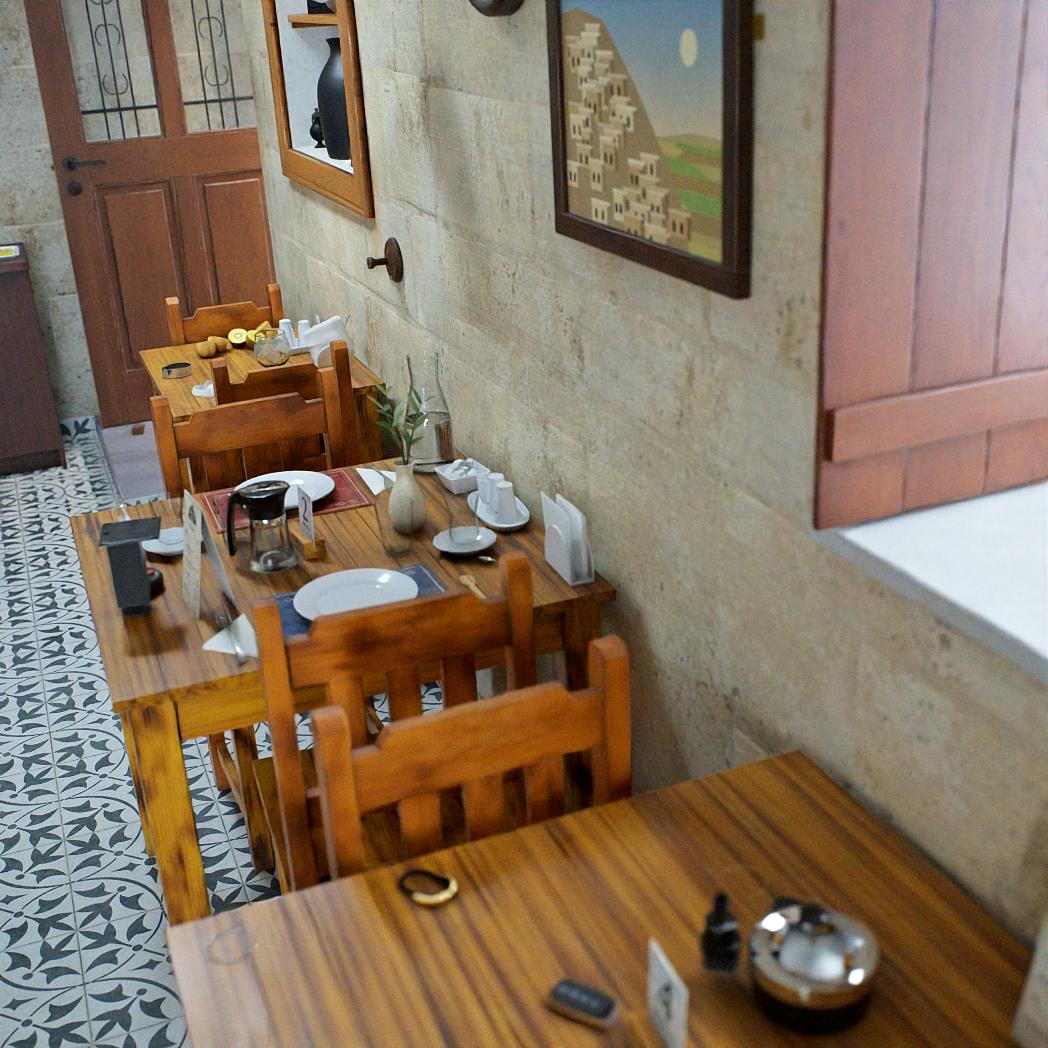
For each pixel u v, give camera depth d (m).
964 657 1.378
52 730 3.339
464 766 1.591
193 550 2.139
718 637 1.901
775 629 1.741
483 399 2.684
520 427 2.511
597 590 2.161
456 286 2.707
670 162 1.727
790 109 1.481
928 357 1.474
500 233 2.410
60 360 5.409
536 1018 1.287
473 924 1.419
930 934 1.366
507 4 2.102
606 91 1.861
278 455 3.229
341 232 3.525
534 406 2.422
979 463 1.557
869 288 1.412
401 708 1.903
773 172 1.536
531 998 1.312
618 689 1.629
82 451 5.372
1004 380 1.517
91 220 5.058
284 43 3.773
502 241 2.408
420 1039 1.270
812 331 1.525
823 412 1.444
